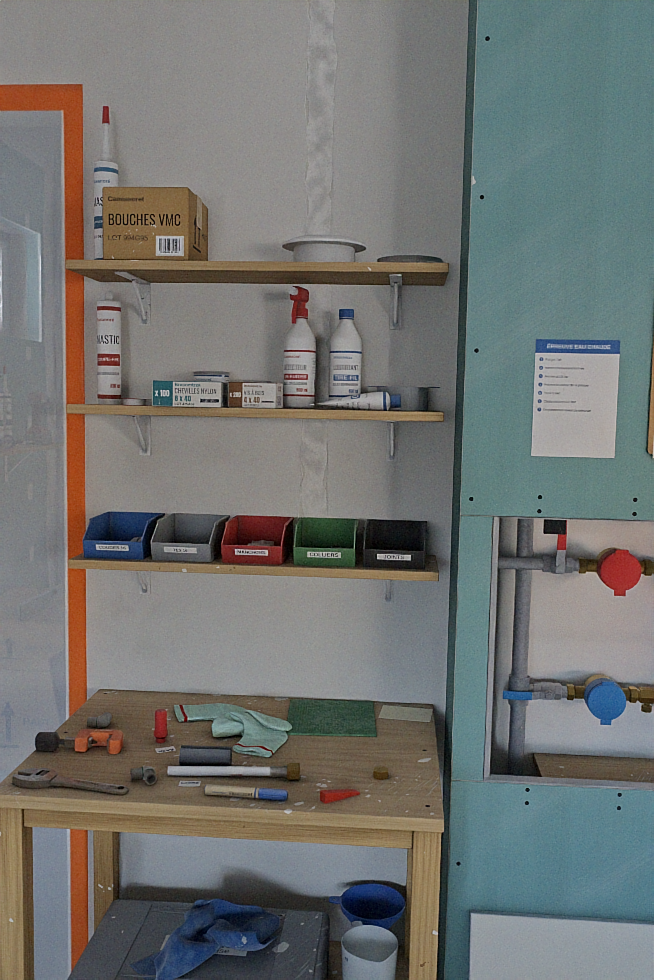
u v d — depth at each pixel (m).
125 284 1.934
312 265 1.702
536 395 1.617
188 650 2.001
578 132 1.569
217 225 1.907
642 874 1.686
